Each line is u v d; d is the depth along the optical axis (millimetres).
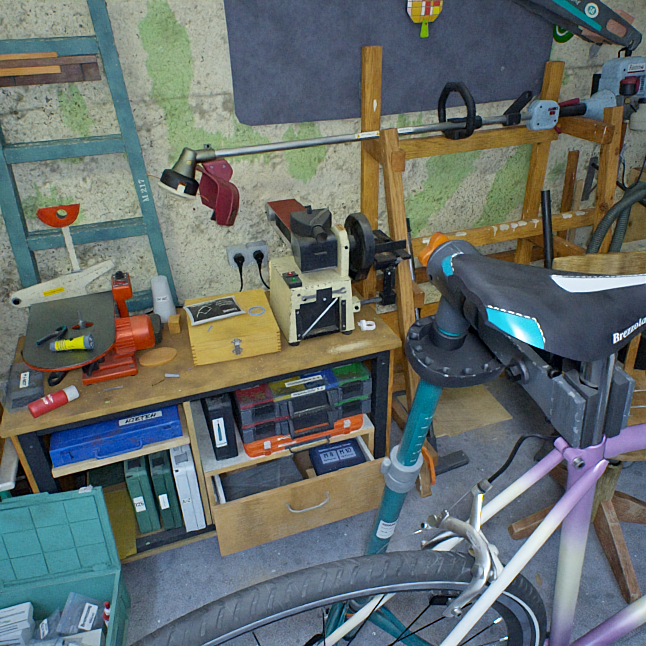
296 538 1971
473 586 575
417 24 1855
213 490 1820
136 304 1916
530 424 2444
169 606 1768
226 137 1830
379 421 1895
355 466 1780
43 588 1658
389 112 1966
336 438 1864
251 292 1834
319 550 1928
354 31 1798
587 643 867
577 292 410
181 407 1771
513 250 2456
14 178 1661
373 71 1816
